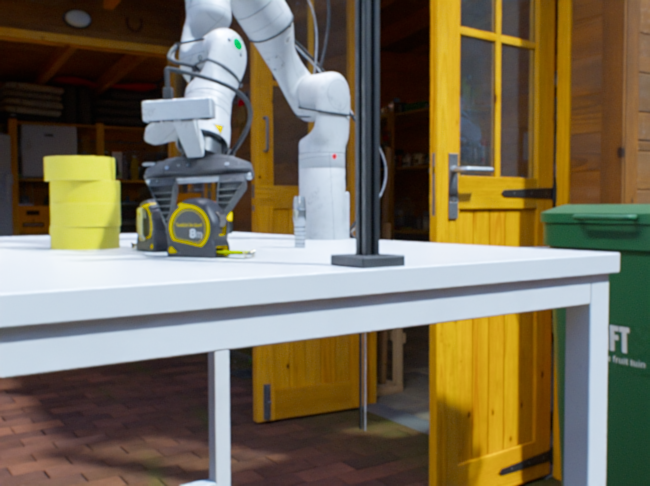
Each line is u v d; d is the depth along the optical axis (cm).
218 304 68.1
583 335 103.1
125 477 262.3
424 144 670.7
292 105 150.4
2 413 344.6
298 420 331.7
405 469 269.4
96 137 693.1
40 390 388.1
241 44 114.4
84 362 62.3
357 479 259.8
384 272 79.3
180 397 372.4
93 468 271.5
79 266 83.4
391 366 443.0
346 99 149.4
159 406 355.8
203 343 68.5
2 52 612.5
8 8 467.3
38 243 137.7
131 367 442.8
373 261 79.7
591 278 101.9
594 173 243.7
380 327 80.6
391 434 310.8
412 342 521.0
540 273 94.1
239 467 272.2
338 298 77.2
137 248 114.5
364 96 81.0
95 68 672.7
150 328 65.5
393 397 371.1
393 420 330.4
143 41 515.0
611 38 235.4
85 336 62.2
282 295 72.1
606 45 237.0
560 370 186.1
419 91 674.3
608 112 237.1
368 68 80.9
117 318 63.7
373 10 81.2
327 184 147.2
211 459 198.3
